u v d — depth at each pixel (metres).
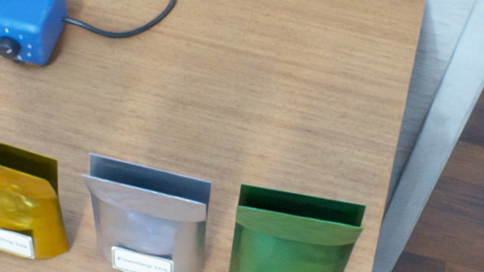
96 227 0.923
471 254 1.874
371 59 1.107
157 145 1.028
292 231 0.834
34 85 1.060
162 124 1.043
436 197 1.937
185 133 1.039
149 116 1.047
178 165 1.017
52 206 0.870
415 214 1.613
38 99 1.050
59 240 0.928
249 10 1.134
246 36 1.114
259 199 0.835
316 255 0.864
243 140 1.038
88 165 1.010
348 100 1.074
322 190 1.011
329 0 1.150
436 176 1.517
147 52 1.093
